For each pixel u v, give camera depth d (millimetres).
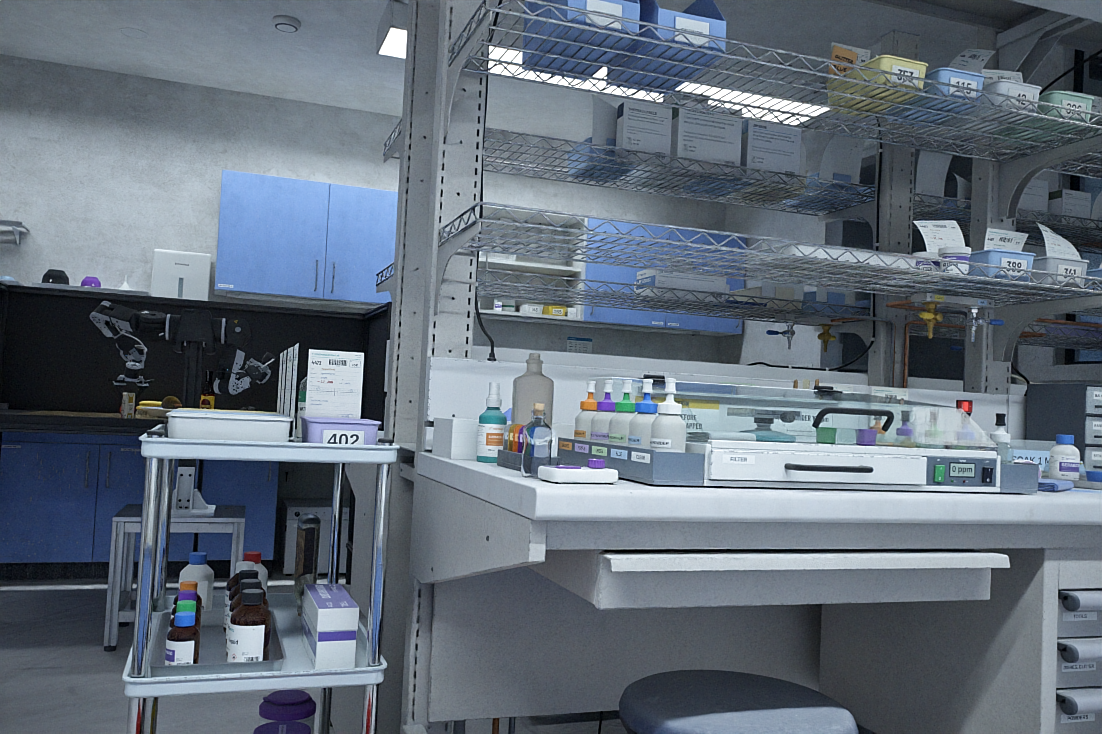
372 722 1434
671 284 2423
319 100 5333
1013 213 2229
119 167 5034
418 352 2121
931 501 1301
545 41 1672
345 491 5373
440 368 1739
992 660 1506
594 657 1839
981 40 2283
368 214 5171
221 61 4788
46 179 4916
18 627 3555
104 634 3283
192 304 4449
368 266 5165
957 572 1368
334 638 1479
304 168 5360
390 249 5208
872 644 1773
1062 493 1495
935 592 1353
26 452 4305
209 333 3541
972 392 2240
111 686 2909
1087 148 2022
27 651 3245
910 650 1679
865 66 1834
